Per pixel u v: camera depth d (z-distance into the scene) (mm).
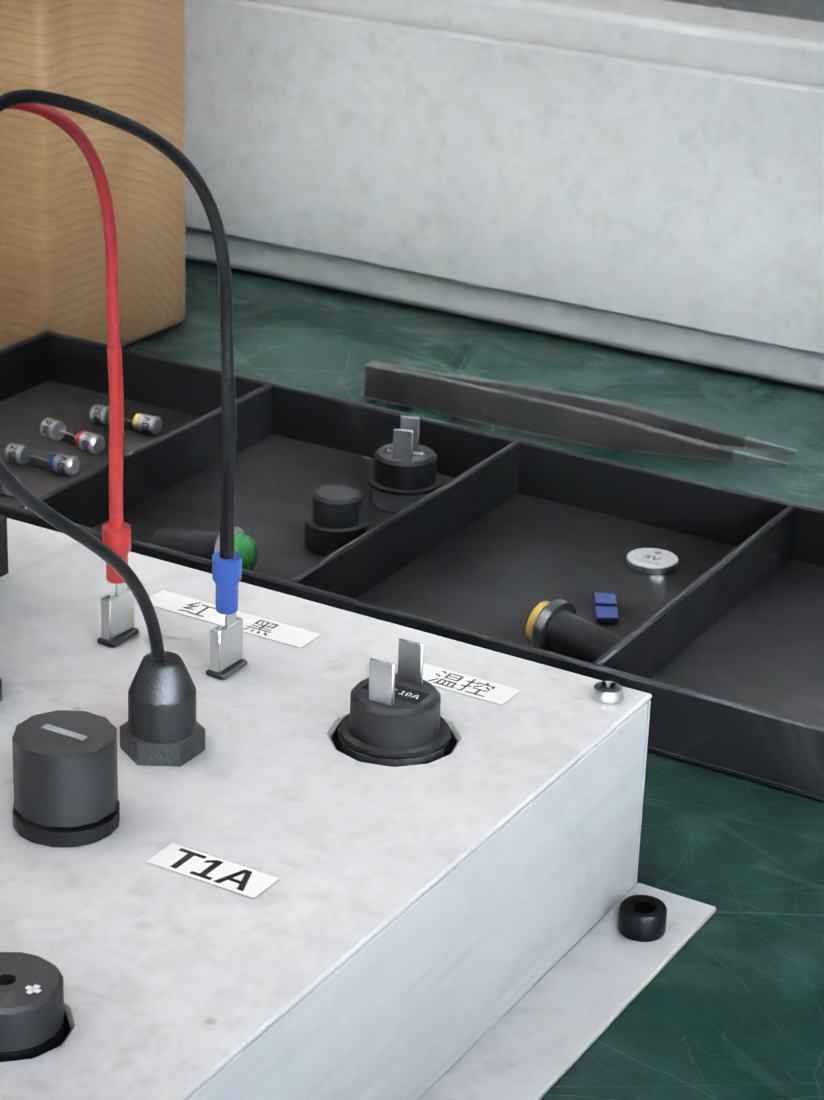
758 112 709
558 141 744
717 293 734
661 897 465
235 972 366
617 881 461
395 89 766
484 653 468
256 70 789
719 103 714
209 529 617
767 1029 429
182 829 404
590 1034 424
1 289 715
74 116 699
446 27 754
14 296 713
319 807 412
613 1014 429
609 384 733
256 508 630
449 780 422
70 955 369
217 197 812
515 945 426
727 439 683
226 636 453
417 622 540
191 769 423
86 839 398
